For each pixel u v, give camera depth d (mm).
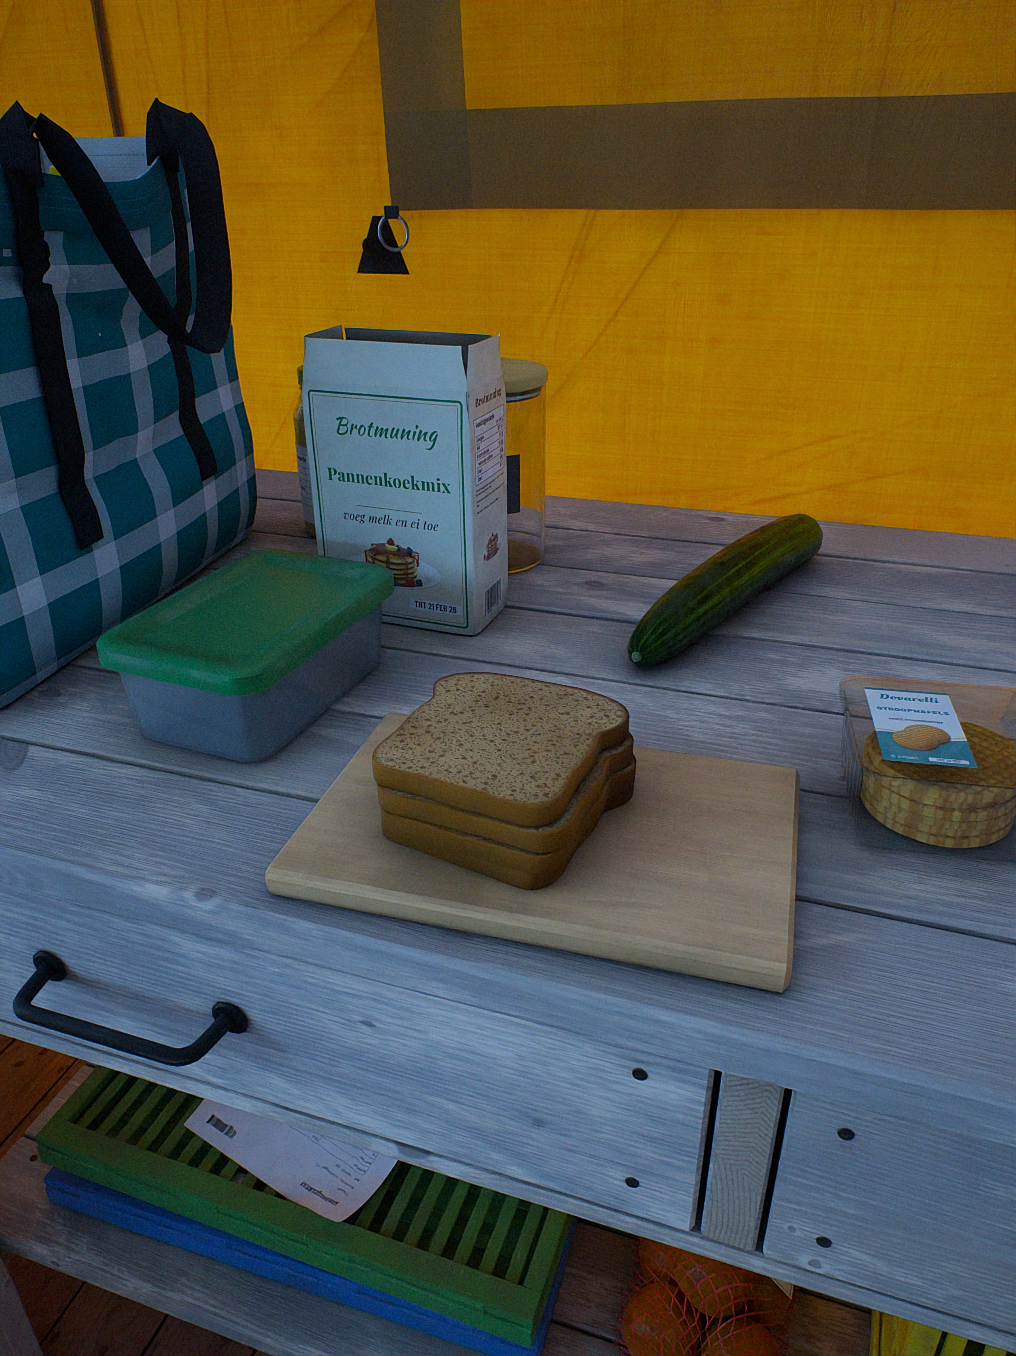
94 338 686
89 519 707
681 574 882
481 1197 937
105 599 743
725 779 565
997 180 859
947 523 1016
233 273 1148
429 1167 582
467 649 756
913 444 989
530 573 888
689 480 1079
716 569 764
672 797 550
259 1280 961
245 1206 924
